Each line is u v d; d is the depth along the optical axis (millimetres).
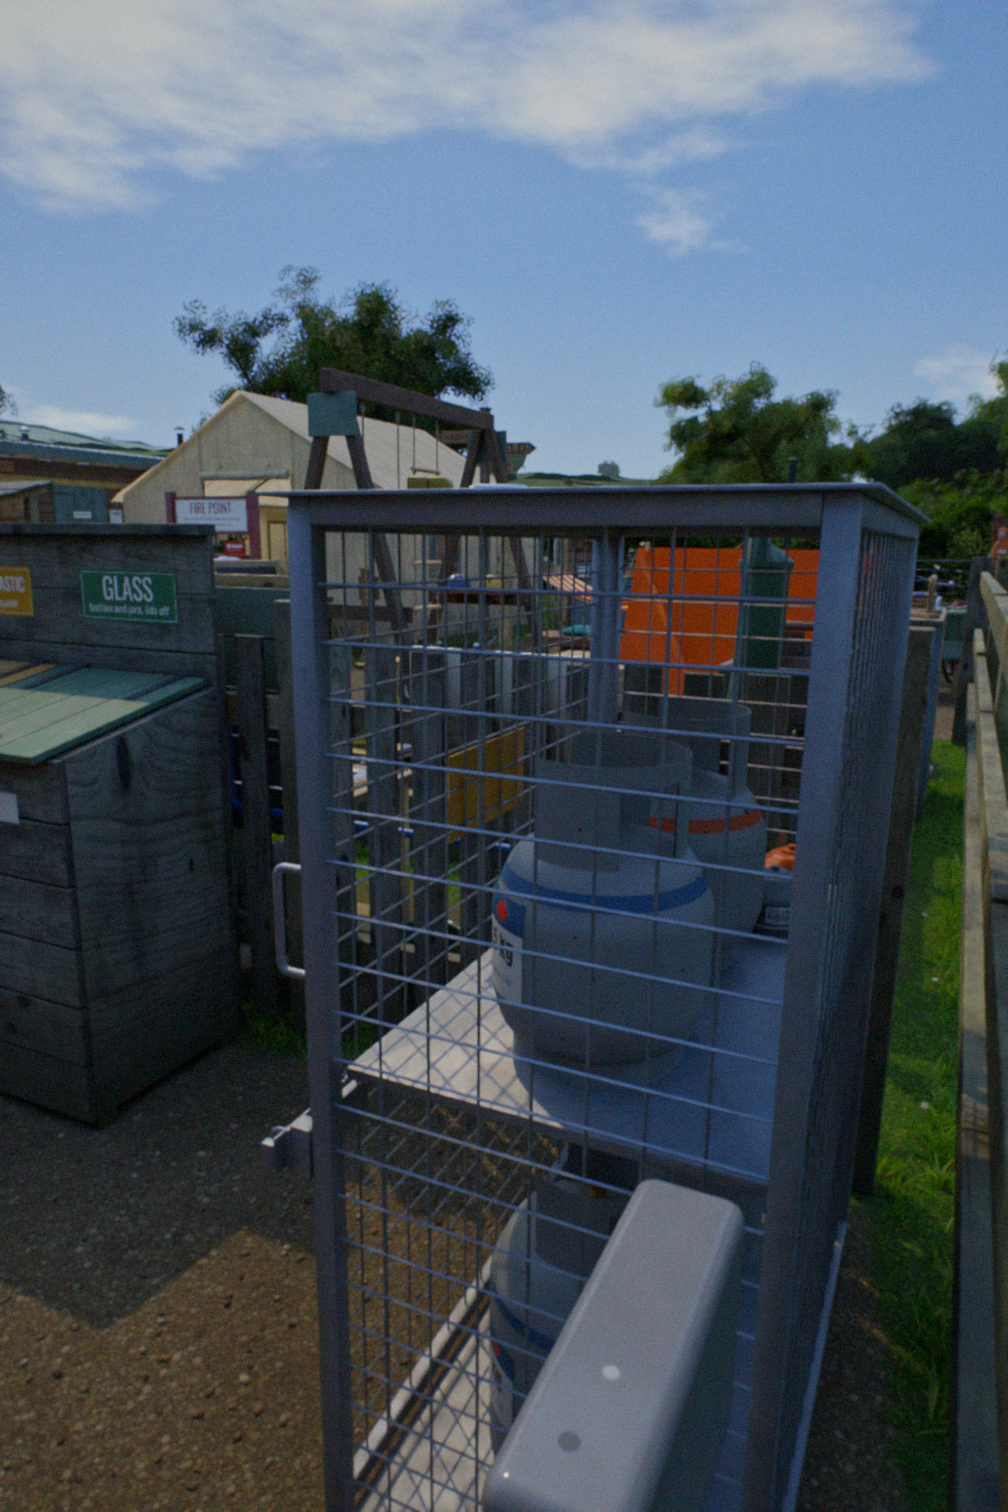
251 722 2246
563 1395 416
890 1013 1754
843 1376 1437
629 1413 408
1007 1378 600
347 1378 1103
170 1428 1339
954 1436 920
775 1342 840
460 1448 1283
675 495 732
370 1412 1087
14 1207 1777
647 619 5860
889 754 1535
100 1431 1334
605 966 848
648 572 5968
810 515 694
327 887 963
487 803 1386
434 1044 1079
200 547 2125
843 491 682
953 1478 881
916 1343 1499
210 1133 2007
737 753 1226
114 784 1946
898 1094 2182
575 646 9367
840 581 694
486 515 801
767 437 19926
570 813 947
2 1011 2035
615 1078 992
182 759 2112
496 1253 1173
